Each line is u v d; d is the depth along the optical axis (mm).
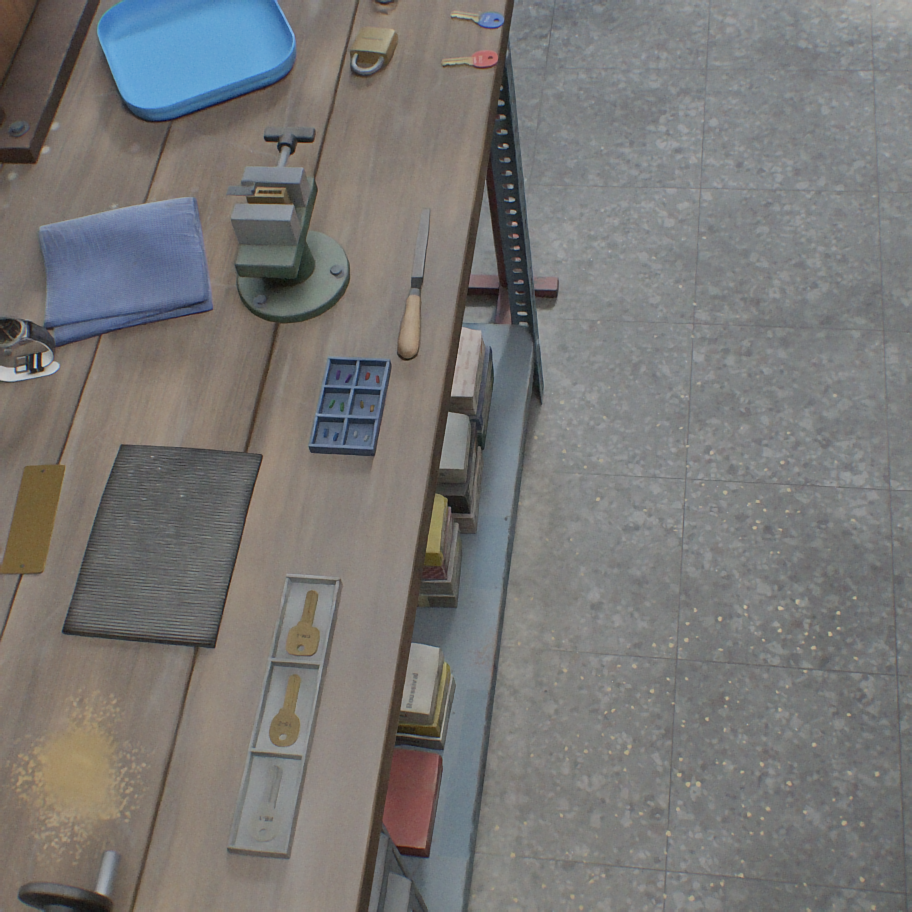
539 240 2382
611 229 2378
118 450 1128
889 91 2484
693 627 1965
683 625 1968
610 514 2078
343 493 1083
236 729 986
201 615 1032
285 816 945
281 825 939
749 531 2038
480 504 1925
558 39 2648
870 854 1771
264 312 1177
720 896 1762
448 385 1151
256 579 1050
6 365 1189
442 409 1128
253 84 1325
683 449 2126
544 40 2650
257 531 1073
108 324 1192
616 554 2040
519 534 2076
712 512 2061
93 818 962
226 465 1103
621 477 2110
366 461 1097
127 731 994
